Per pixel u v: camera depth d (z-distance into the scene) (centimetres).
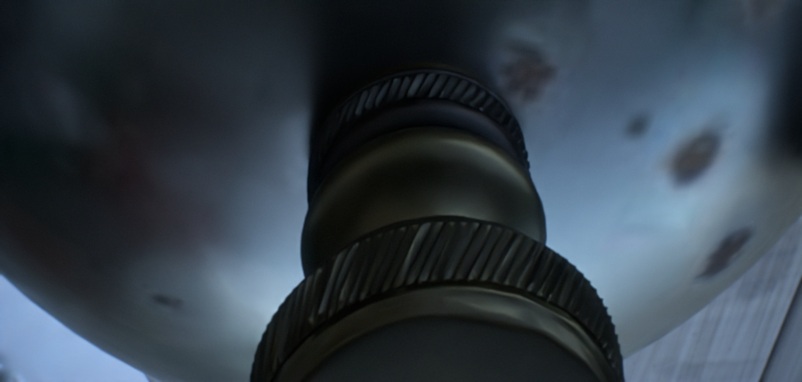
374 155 11.1
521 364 10.3
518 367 10.4
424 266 10.2
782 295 62.6
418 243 10.3
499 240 10.3
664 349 62.8
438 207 11.1
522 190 11.3
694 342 62.9
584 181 12.2
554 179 12.2
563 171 12.1
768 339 63.4
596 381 10.5
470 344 10.2
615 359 10.6
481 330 10.2
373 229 11.2
